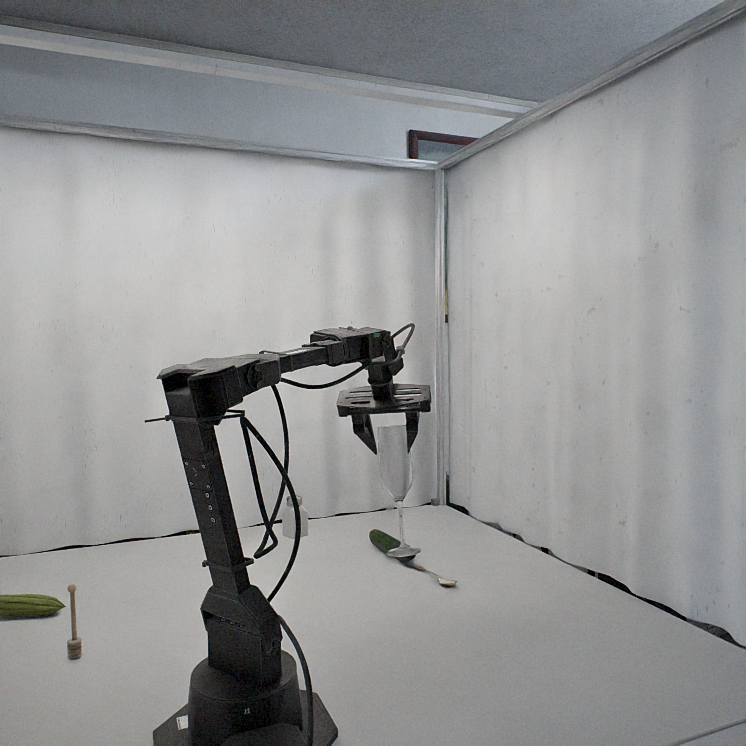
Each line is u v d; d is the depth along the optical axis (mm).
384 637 1006
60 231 1445
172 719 778
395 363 944
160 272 1528
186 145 1542
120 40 2022
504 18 1960
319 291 1674
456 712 802
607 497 1252
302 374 1672
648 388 1130
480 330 1634
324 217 1678
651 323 1122
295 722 739
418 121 2451
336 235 1698
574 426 1306
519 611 1097
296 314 1661
